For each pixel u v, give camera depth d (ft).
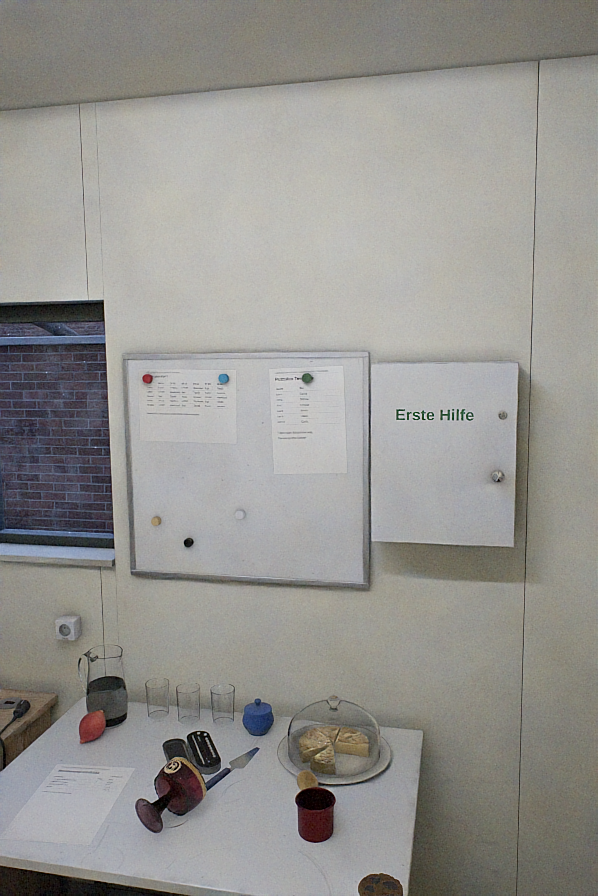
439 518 6.011
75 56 5.706
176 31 5.287
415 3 4.906
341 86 6.245
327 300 6.492
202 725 6.822
